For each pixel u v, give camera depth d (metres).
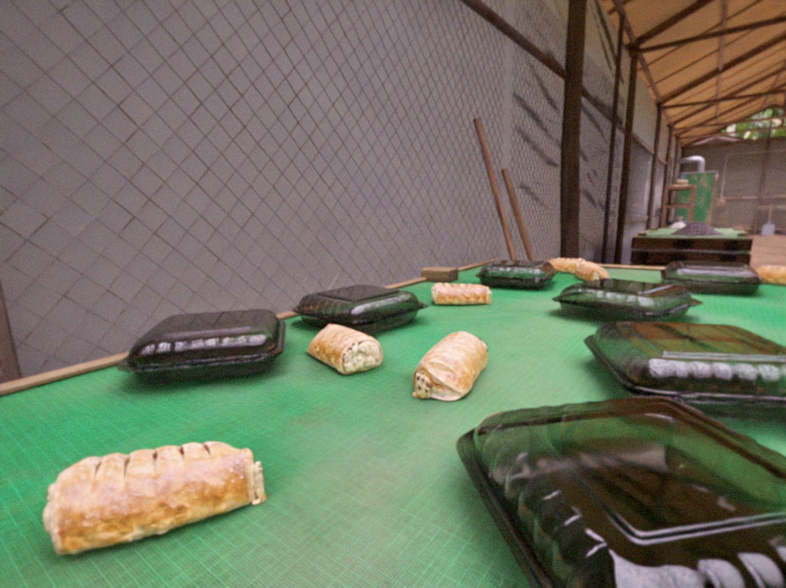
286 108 1.108
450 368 0.524
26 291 0.726
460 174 1.941
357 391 0.551
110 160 0.806
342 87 1.287
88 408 0.524
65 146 0.749
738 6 4.966
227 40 0.963
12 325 0.717
